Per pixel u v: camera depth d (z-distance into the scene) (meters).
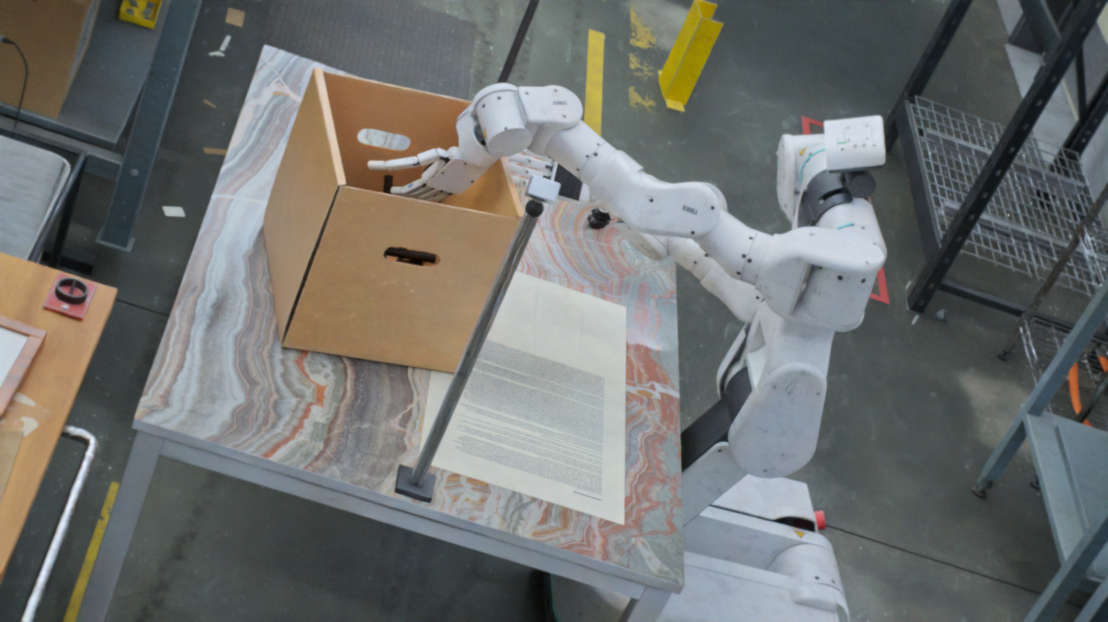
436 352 3.334
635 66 6.247
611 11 6.510
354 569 3.971
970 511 4.919
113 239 4.528
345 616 3.857
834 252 3.151
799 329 3.476
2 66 4.355
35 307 2.895
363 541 4.046
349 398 3.221
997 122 6.906
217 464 3.056
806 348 3.486
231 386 3.139
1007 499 5.022
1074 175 6.300
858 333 5.418
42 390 2.758
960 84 7.059
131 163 4.413
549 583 3.808
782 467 3.593
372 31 5.797
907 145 6.101
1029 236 5.764
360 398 3.231
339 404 3.199
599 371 3.535
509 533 3.097
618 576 3.151
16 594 3.608
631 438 3.409
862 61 6.914
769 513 3.961
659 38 6.475
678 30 6.578
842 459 4.901
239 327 3.267
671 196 3.184
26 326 2.822
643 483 3.319
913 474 4.961
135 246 4.568
